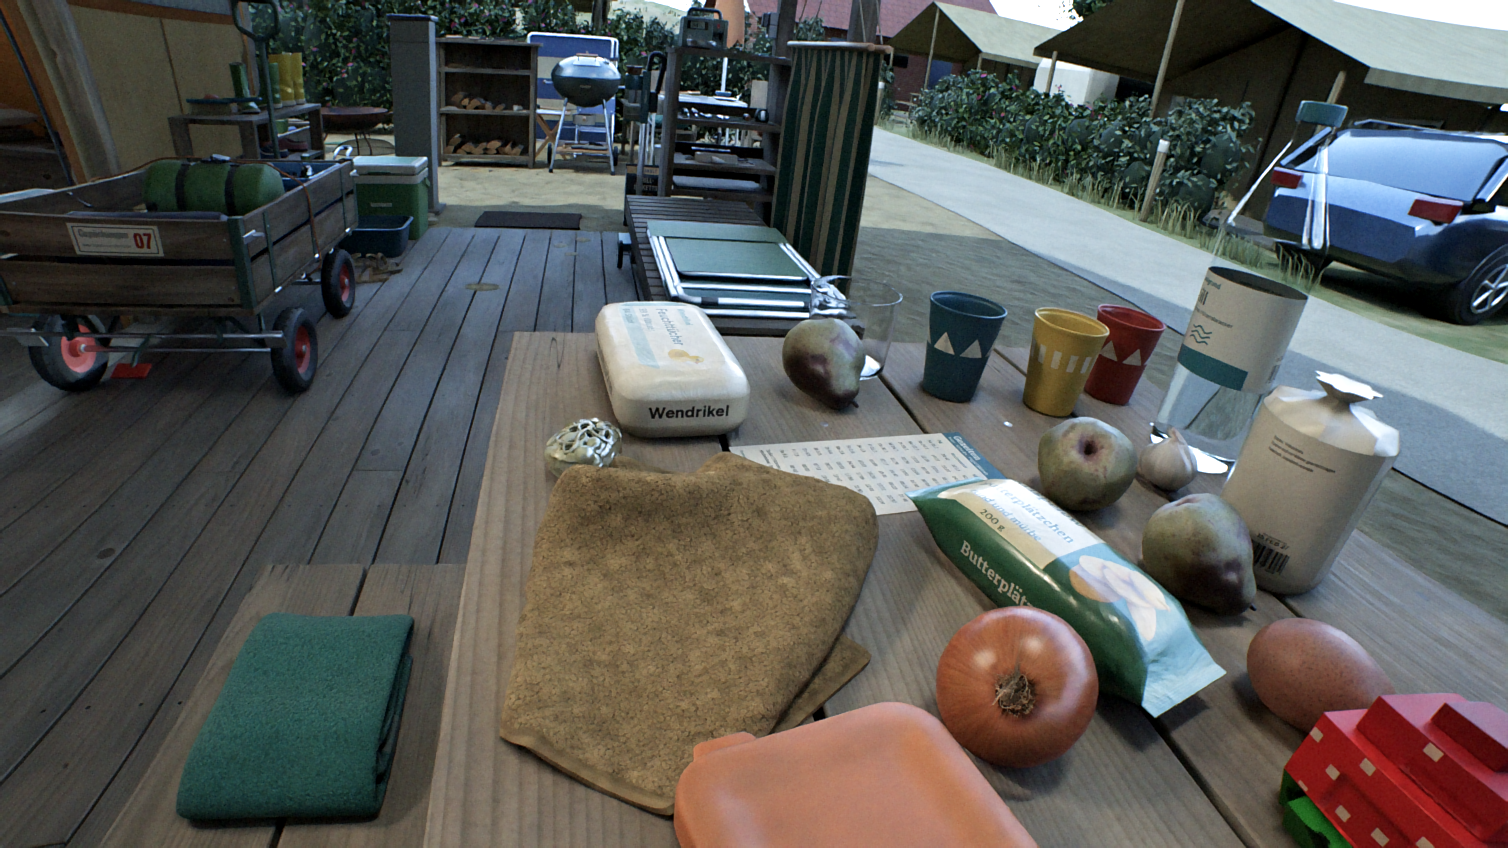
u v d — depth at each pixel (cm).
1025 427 66.4
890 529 49.4
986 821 24.3
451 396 218.0
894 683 36.9
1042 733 29.3
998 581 41.5
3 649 113.7
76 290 166.9
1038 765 32.6
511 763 30.0
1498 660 42.4
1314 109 49.7
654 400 53.9
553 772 29.9
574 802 28.7
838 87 259.4
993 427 65.6
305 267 215.6
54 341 179.8
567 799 28.8
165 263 173.6
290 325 195.8
